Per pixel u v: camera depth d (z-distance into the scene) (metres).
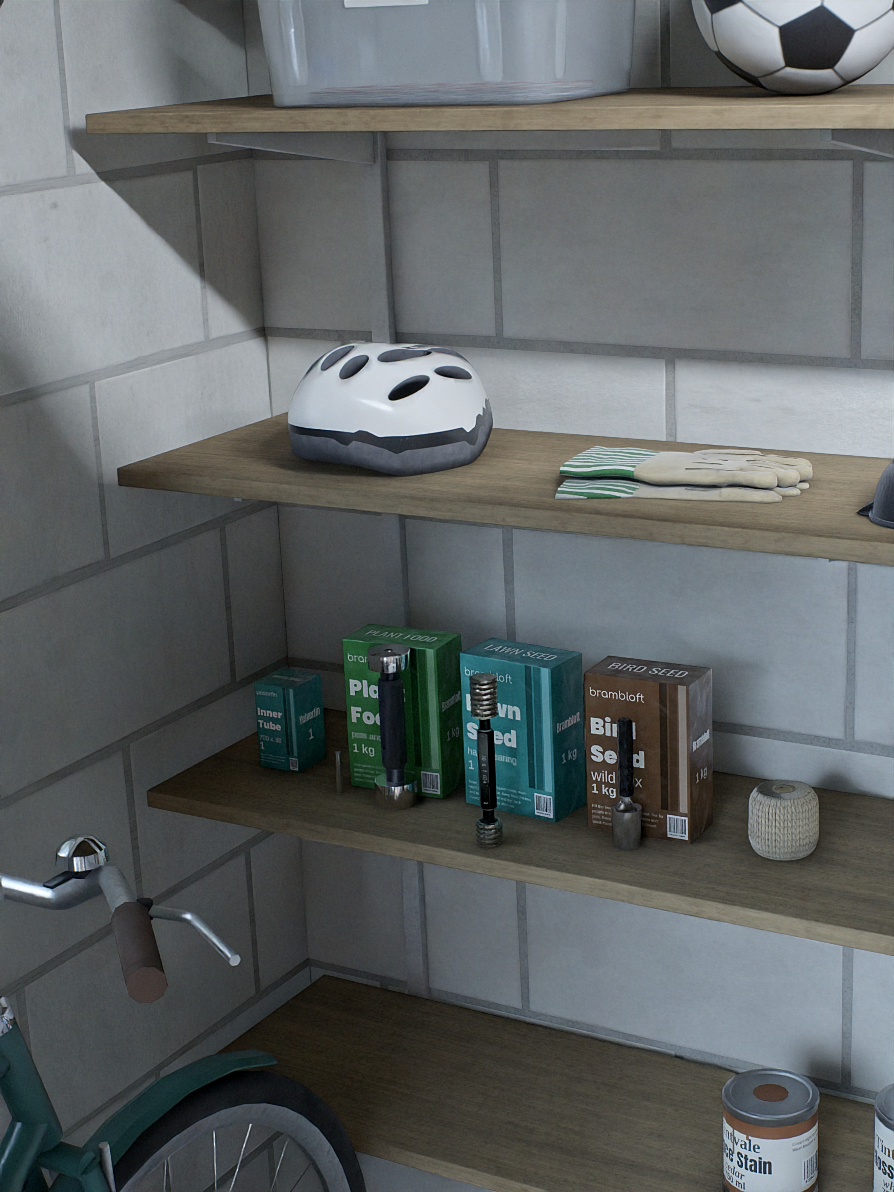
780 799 2.200
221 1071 2.140
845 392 2.287
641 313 2.389
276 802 2.441
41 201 2.287
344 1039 2.704
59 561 2.378
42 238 2.295
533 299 2.456
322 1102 2.330
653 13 2.283
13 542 2.308
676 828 2.270
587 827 2.328
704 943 2.575
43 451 2.334
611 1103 2.519
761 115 1.874
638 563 2.479
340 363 2.271
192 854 2.662
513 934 2.725
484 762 2.260
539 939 2.705
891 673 2.348
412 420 2.266
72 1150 1.926
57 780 2.420
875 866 2.191
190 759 2.637
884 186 2.201
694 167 2.308
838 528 1.981
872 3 1.893
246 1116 2.204
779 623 2.403
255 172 2.613
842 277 2.253
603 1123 2.475
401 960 2.836
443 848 2.289
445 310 2.524
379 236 2.522
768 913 2.095
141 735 2.547
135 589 2.505
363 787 2.475
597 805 2.312
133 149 2.411
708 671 2.262
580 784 2.377
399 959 2.837
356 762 2.470
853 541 1.939
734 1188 2.297
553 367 2.468
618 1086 2.557
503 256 2.462
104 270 2.390
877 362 2.260
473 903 2.745
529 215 2.430
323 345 2.631
